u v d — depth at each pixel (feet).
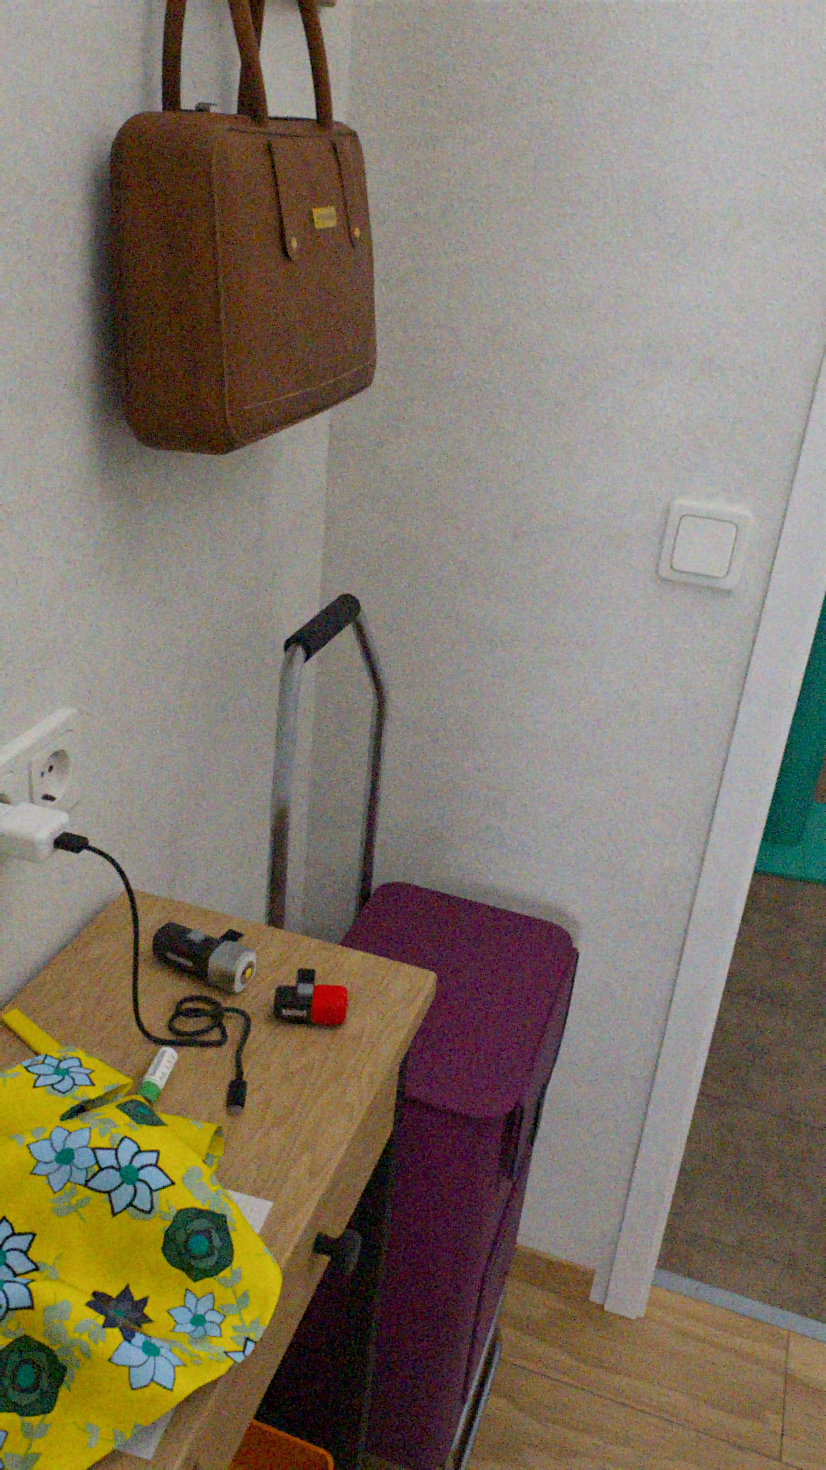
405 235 3.889
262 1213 2.464
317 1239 2.721
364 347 3.265
